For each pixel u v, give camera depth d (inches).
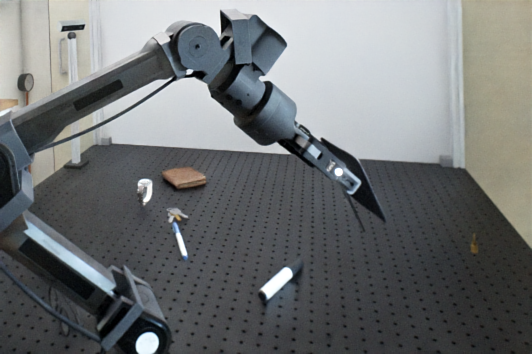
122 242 42.35
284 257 39.18
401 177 54.60
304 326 31.15
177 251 40.60
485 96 64.70
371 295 34.04
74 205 50.08
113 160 63.16
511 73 63.78
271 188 52.74
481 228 42.77
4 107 63.21
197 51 24.01
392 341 29.60
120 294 25.49
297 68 62.84
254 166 59.42
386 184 52.82
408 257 38.61
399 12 59.27
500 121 64.27
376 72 60.17
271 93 25.16
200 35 24.05
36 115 22.42
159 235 43.36
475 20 64.81
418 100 58.92
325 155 24.00
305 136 24.98
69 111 22.81
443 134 58.24
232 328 31.18
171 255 40.02
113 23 69.92
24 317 32.89
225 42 26.33
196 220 45.96
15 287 36.31
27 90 80.52
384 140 60.11
